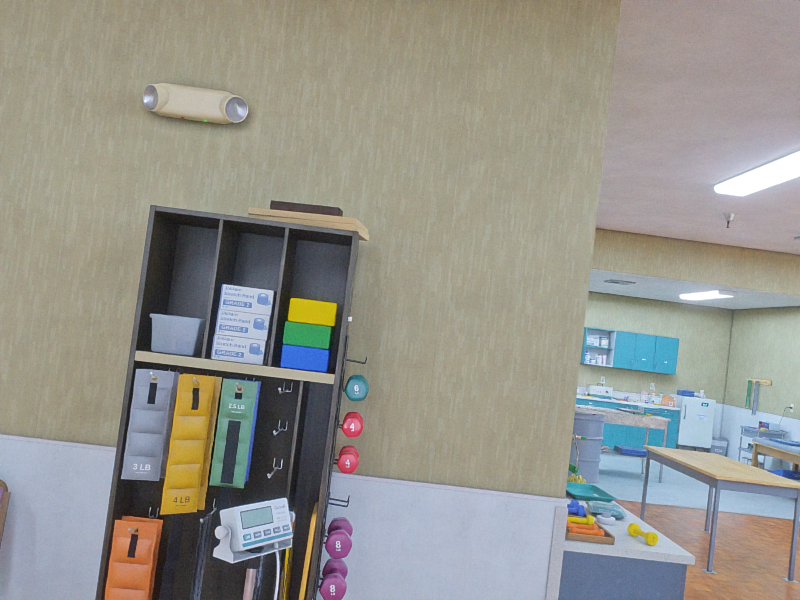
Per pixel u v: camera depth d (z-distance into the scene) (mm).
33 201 2613
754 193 5864
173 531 2220
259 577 2263
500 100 2710
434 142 2692
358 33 2693
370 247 2666
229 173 2651
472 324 2674
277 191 2657
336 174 2670
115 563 2237
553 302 2692
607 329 12723
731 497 9341
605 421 9811
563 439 2675
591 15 2740
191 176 2644
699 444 12128
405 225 2675
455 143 2696
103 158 2631
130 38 2652
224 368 2289
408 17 2705
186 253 2592
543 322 2687
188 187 2642
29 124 2622
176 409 2206
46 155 2621
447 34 2710
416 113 2693
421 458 2647
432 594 2622
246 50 2671
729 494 9556
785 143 4539
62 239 2613
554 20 2732
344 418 2500
